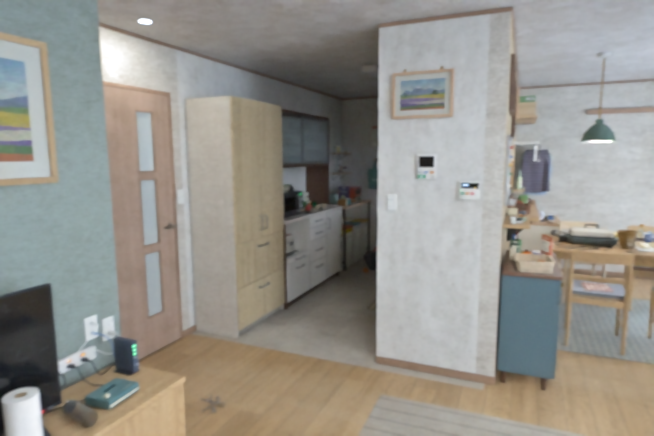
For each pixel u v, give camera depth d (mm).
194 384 3005
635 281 5380
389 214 3119
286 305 4462
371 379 3057
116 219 3101
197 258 3816
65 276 2136
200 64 3830
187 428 2517
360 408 2706
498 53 2714
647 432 2454
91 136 2229
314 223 4929
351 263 6332
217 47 3587
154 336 3481
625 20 2936
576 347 3534
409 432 2462
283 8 2655
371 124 6646
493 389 2916
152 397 2023
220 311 3788
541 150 5454
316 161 5264
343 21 2918
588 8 2691
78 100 2155
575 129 5593
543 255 2992
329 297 4844
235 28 3061
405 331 3180
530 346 2866
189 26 3007
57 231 2089
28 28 1924
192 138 3678
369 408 2705
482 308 2943
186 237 3773
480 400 2786
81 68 2161
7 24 1846
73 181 2151
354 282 5415
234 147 3550
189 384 3006
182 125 3665
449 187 2931
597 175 5560
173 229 3616
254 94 4611
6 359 1650
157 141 3413
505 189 2971
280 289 4354
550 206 5816
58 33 2047
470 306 2973
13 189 1899
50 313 1797
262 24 2973
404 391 2898
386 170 3088
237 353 3476
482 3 2591
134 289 3277
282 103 5148
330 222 5254
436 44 2852
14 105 1876
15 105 1879
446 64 2843
